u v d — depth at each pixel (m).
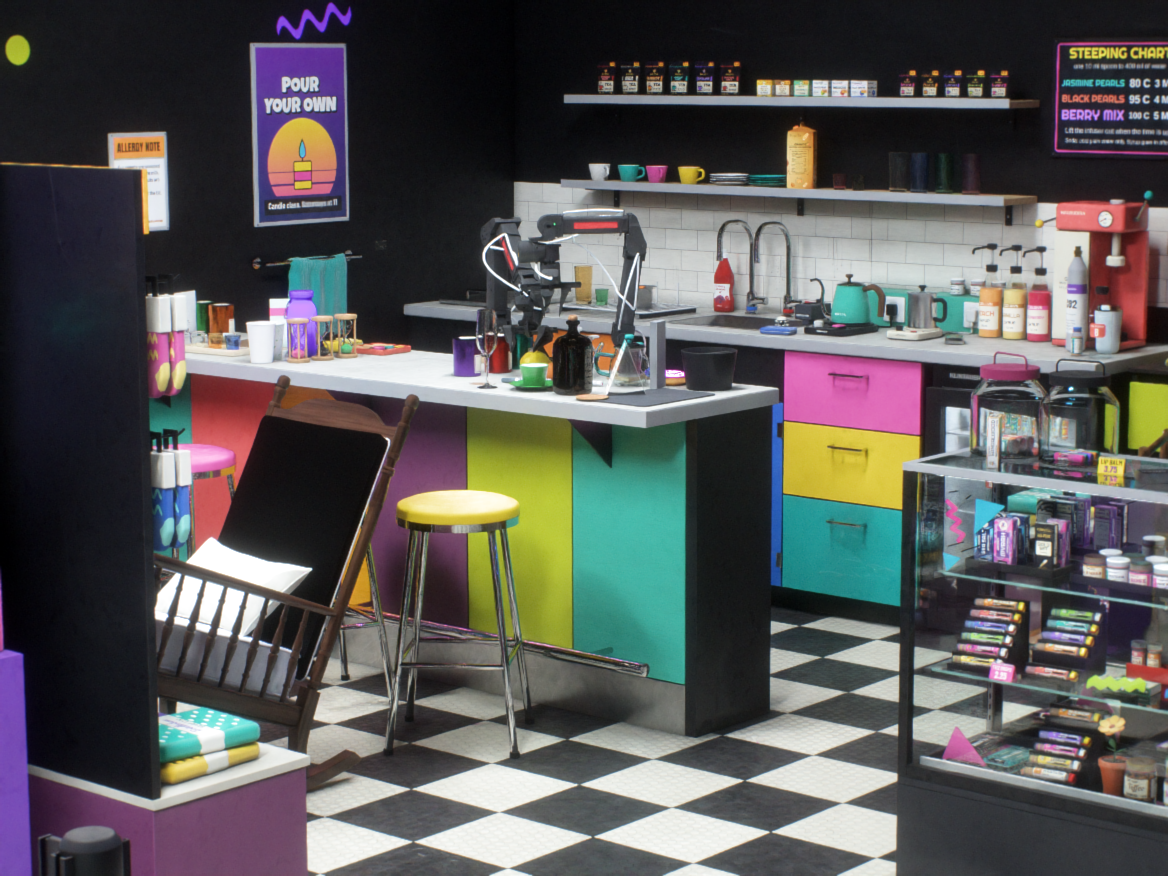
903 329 7.994
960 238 8.243
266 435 6.598
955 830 5.372
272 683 6.104
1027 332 7.874
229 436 7.753
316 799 6.117
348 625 6.924
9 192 4.761
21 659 4.354
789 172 8.446
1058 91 7.934
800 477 8.058
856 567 7.955
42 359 4.756
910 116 8.323
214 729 4.898
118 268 4.573
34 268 4.738
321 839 5.803
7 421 4.853
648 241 9.116
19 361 4.804
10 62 7.684
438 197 9.206
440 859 5.656
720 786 6.217
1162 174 7.745
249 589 5.979
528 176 9.473
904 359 7.718
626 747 6.571
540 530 6.937
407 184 9.074
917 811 5.431
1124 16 7.765
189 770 4.817
